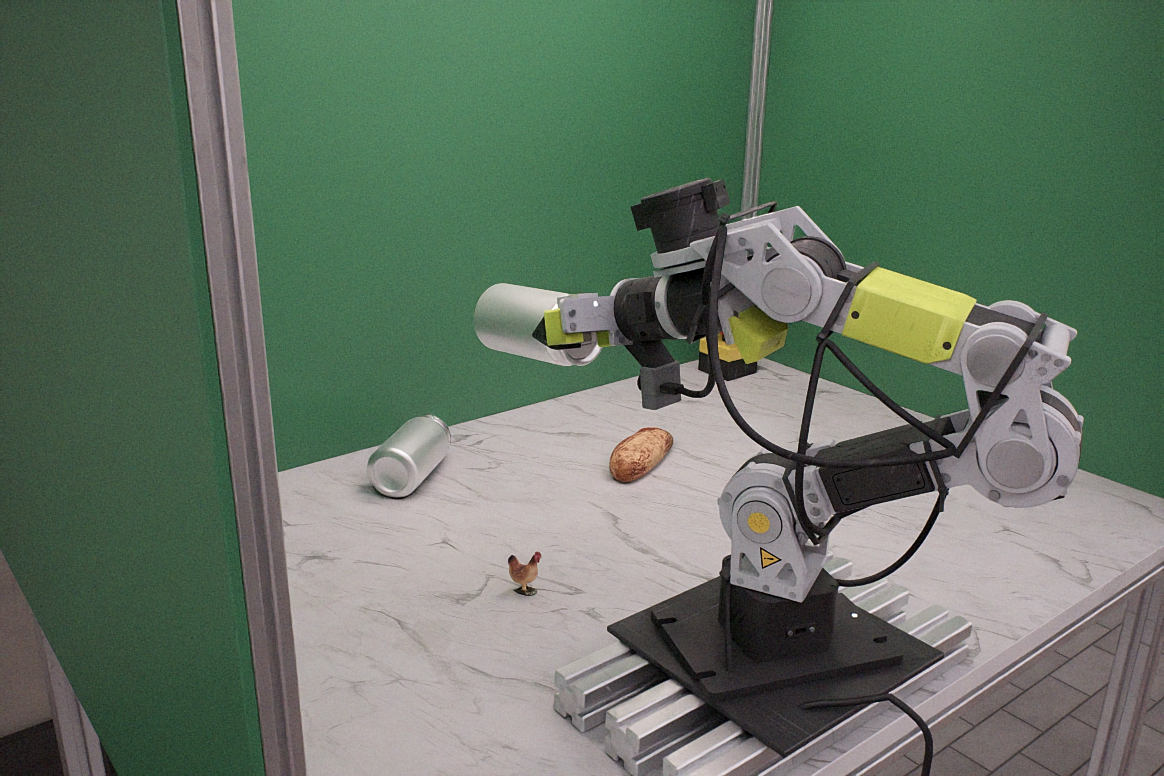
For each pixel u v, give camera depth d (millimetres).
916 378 1508
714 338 710
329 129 1208
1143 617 1273
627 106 1476
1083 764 2094
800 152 1588
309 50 1167
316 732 841
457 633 975
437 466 1320
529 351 952
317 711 866
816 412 1512
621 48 1439
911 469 755
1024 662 1030
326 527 1165
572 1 1366
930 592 1054
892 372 1539
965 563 1110
